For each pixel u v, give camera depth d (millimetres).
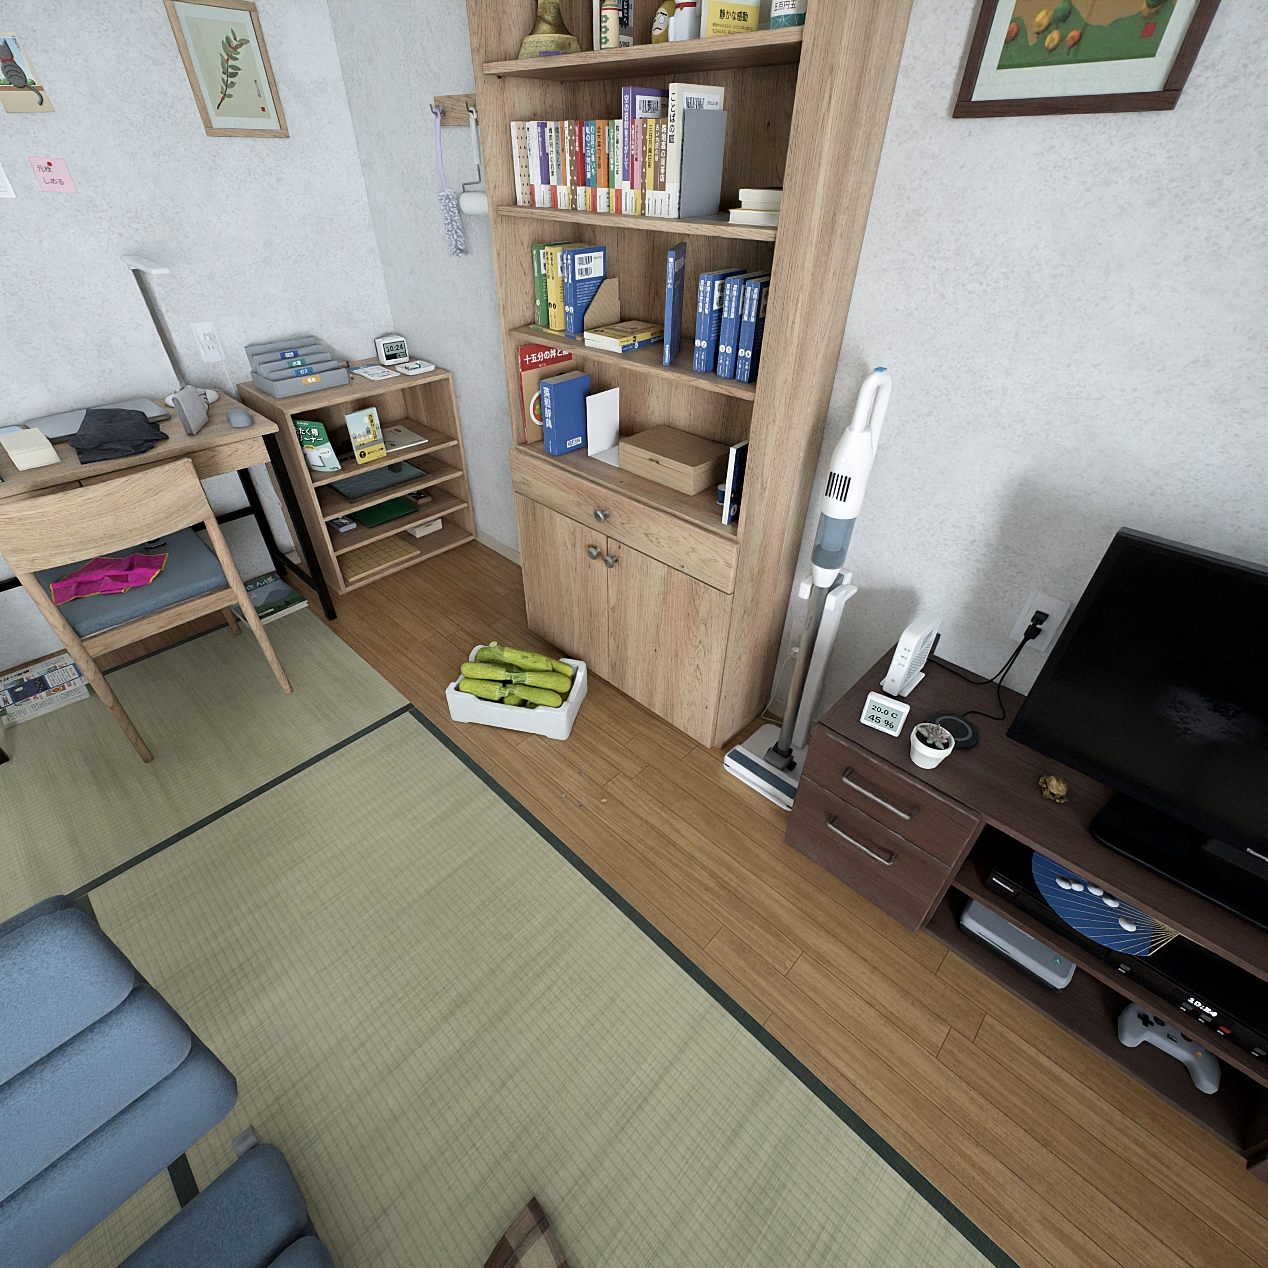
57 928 751
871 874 1360
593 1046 1214
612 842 1569
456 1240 1002
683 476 1518
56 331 1831
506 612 2350
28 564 1389
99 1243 1004
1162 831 1076
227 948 1362
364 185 2226
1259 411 934
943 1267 982
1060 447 1121
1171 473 1032
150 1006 858
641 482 1590
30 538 1367
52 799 1672
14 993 722
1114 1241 1008
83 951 764
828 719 1300
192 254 1972
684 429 1684
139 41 1714
